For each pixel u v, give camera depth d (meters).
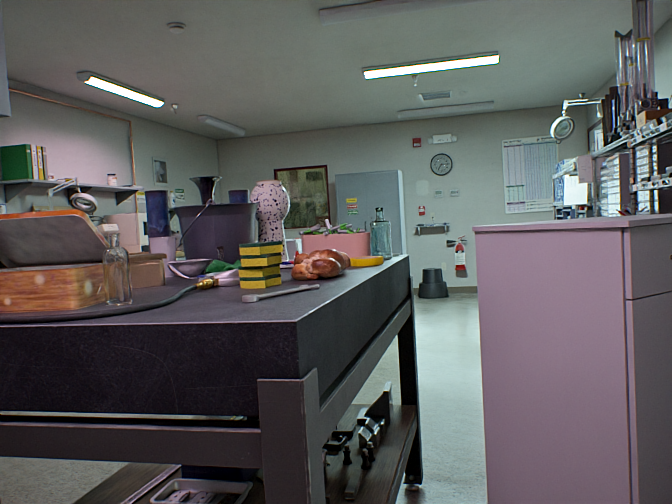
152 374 0.940
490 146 8.055
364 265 1.870
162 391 0.937
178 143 7.834
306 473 0.879
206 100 6.274
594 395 1.391
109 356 0.956
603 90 6.728
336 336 1.114
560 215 6.416
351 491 1.590
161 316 1.002
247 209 1.990
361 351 1.415
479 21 4.241
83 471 2.748
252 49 4.584
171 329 0.926
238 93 6.039
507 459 1.635
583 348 1.406
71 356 0.974
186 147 8.048
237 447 0.909
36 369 0.992
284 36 4.317
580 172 4.513
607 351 1.354
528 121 7.918
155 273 1.584
